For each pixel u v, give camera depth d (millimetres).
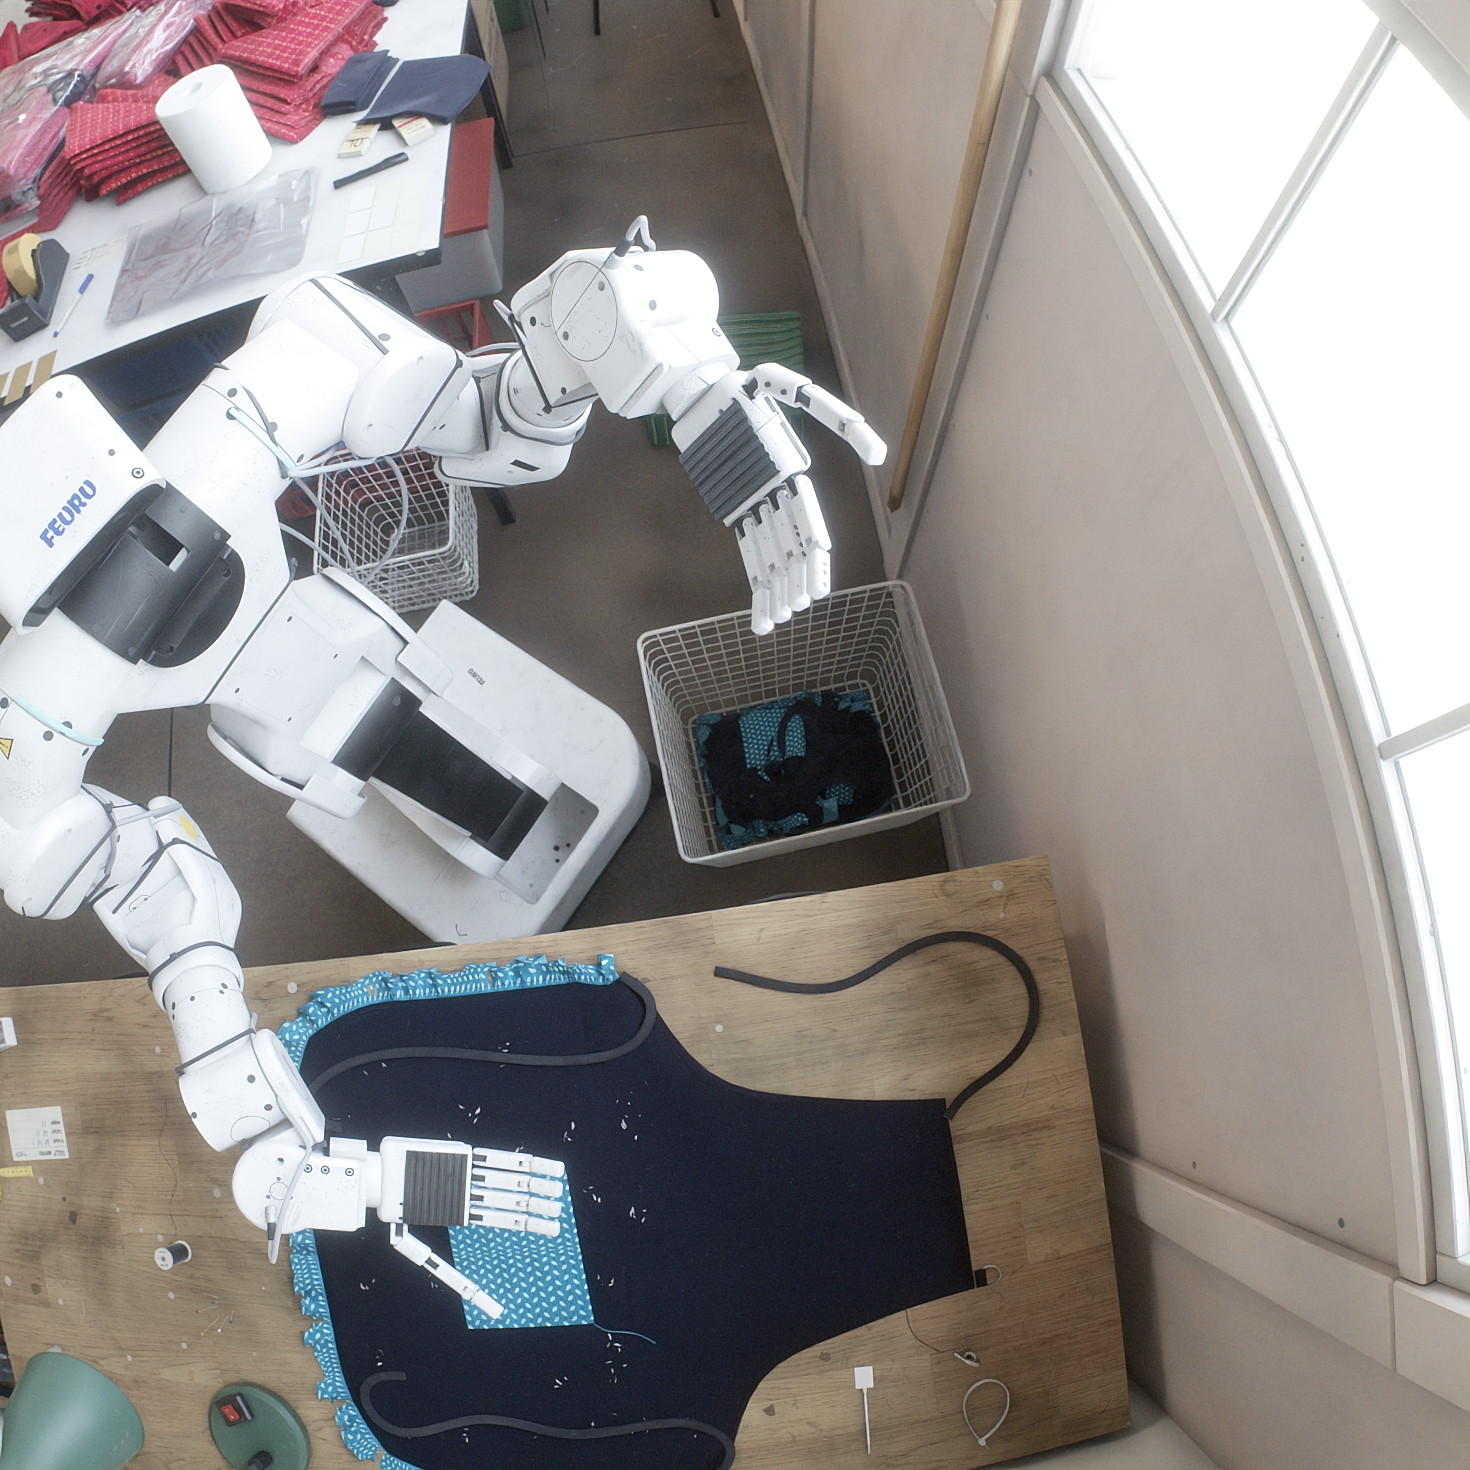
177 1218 905
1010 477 1106
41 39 1341
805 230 2179
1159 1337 908
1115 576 855
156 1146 928
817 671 1931
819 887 1816
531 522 2025
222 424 490
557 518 2027
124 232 1209
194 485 487
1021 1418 857
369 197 1190
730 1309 897
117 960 1760
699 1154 944
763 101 2427
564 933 1007
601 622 1960
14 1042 919
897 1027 980
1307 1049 601
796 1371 878
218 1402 813
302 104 1254
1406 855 479
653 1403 863
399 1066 964
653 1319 893
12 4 2209
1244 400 567
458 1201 708
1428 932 467
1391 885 493
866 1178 936
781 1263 912
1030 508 1058
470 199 1942
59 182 1223
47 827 484
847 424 492
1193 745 750
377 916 1797
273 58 1207
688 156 2359
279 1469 802
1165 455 701
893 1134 943
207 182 1190
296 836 1839
